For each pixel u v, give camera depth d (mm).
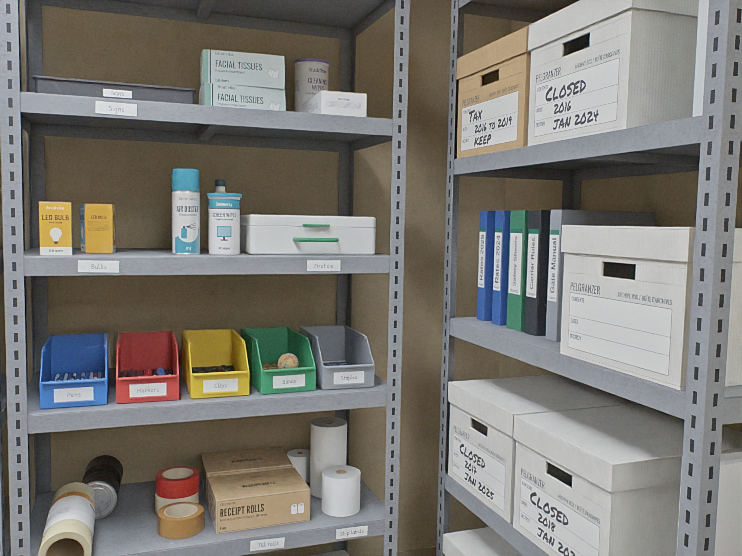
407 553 2343
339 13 1957
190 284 2029
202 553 1637
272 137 2059
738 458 1214
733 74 999
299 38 2076
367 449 2265
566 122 1363
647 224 1597
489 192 2337
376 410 2264
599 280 1273
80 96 1468
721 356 1037
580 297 1325
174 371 1768
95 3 1867
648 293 1155
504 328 1710
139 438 2016
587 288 1306
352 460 2250
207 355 1905
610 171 1834
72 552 1553
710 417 1040
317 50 2097
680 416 1083
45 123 1846
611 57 1235
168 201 1988
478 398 1707
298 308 2145
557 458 1395
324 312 2175
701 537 1054
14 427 1474
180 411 1592
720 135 1002
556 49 1394
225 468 1900
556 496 1408
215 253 1667
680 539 1082
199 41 1980
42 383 1514
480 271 1844
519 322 1665
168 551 1610
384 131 1702
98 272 1507
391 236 1729
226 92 1736
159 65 1949
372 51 2156
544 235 1583
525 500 1514
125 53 1916
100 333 1807
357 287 2205
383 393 1761
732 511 1164
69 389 1542
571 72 1347
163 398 1613
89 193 1915
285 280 2124
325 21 2038
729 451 1338
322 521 1772
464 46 2260
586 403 1663
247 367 1686
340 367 1747
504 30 2305
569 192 1989
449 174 1840
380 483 2291
